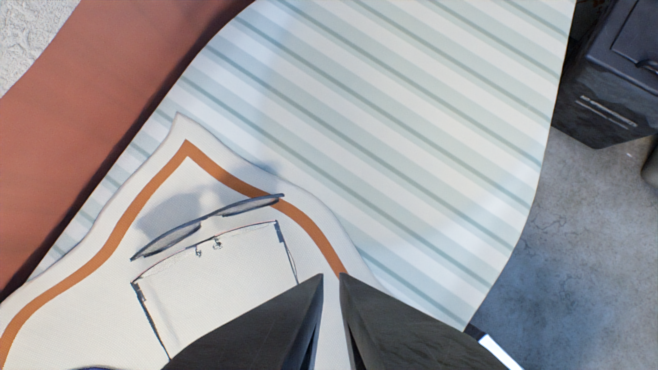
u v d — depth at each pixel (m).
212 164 0.441
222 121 0.448
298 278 0.423
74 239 0.440
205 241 0.398
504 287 1.241
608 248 1.241
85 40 0.368
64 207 0.472
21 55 0.327
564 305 1.227
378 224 0.427
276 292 0.422
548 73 0.438
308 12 0.460
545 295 1.233
